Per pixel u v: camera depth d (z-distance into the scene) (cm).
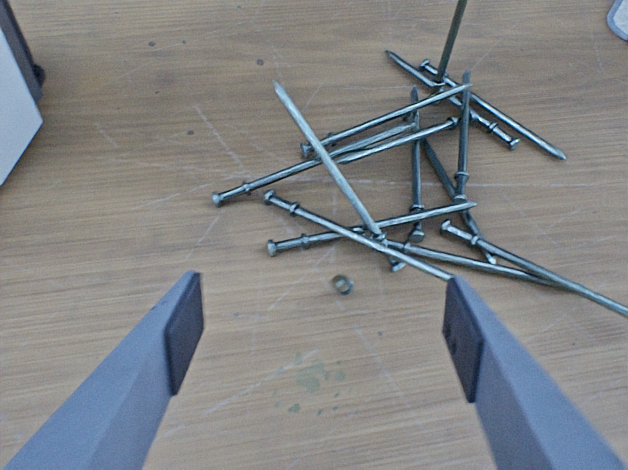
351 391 18.6
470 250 22.5
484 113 27.6
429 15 32.4
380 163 25.0
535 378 10.7
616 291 21.8
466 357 13.0
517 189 24.7
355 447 17.5
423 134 24.6
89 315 19.5
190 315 14.1
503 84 29.1
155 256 21.2
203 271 21.0
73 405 9.8
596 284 22.0
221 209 22.8
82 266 20.7
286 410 18.1
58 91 26.2
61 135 24.5
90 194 22.7
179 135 25.1
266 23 30.7
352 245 22.2
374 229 21.2
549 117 27.8
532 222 23.6
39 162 23.5
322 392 18.5
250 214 22.7
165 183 23.4
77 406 9.7
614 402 19.1
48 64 27.3
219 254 21.5
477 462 17.6
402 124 22.5
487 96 28.4
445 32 31.5
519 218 23.7
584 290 20.3
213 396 18.2
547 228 23.5
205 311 20.0
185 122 25.6
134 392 10.6
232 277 20.9
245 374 18.7
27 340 18.8
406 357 19.5
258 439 17.5
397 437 17.8
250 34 30.0
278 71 28.3
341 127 26.2
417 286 21.3
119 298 20.0
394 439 17.8
